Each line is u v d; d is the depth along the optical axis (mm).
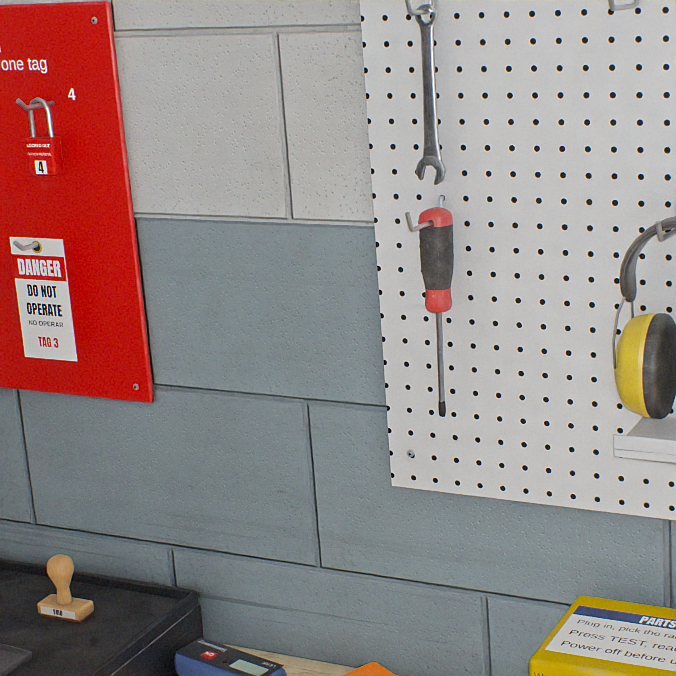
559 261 1528
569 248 1520
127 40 1711
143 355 1812
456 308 1594
